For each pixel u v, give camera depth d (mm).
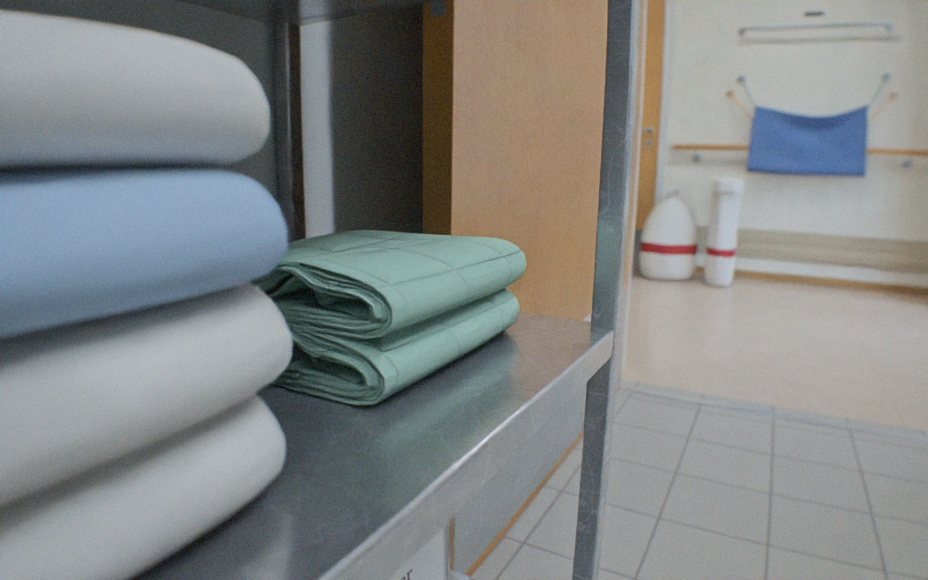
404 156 962
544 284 1019
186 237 166
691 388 1730
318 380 362
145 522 170
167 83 161
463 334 409
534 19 854
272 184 717
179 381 173
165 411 169
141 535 168
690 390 1713
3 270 123
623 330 1645
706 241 3877
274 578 189
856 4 3170
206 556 199
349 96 824
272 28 685
